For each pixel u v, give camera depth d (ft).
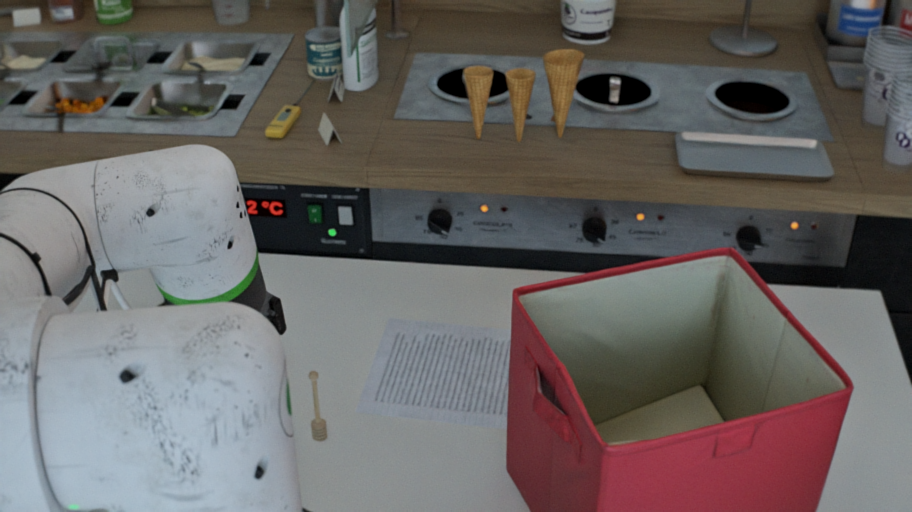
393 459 4.438
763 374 3.920
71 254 2.776
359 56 6.408
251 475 1.730
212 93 6.689
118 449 1.652
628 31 7.306
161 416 1.653
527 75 5.714
